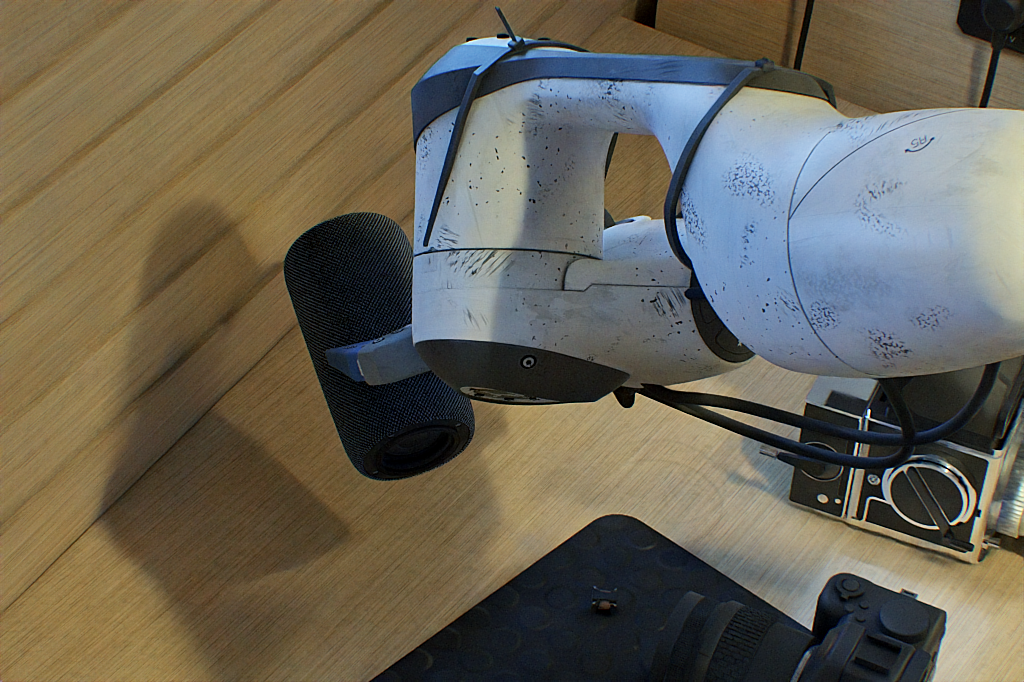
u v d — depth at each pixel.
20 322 1.321
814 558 1.486
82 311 1.379
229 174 1.485
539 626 1.420
